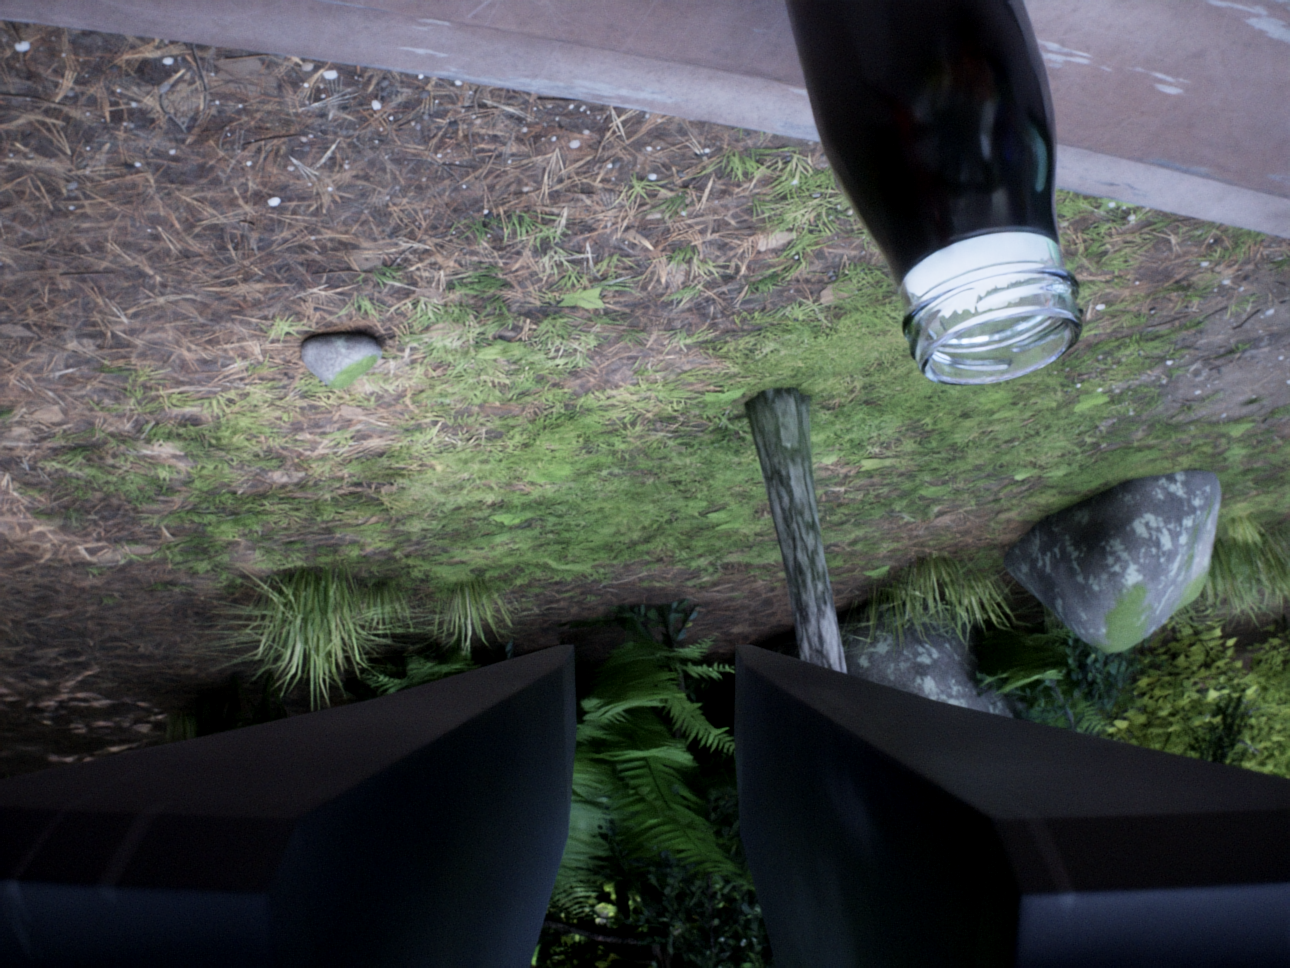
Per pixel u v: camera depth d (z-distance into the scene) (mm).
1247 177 531
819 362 2468
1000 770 75
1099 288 2344
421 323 2106
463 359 2245
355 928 72
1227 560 4157
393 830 78
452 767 90
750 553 3520
